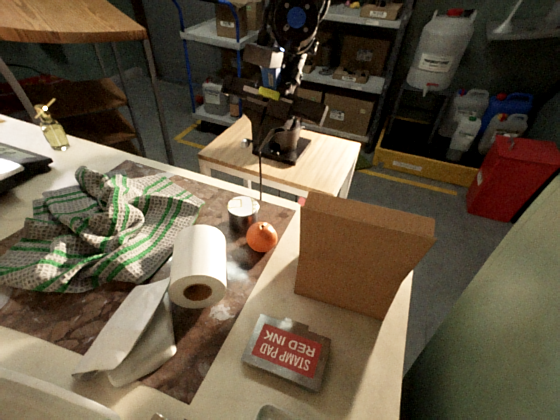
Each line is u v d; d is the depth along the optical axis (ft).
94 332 1.626
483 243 6.426
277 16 1.510
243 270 1.937
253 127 1.824
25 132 2.951
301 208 1.249
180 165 7.908
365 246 1.341
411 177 7.986
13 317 1.683
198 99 10.350
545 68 7.788
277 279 1.903
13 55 8.569
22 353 1.562
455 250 6.250
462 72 8.239
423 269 5.865
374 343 1.648
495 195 6.608
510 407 1.098
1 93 7.232
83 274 1.801
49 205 2.167
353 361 1.576
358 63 8.310
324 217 1.252
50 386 1.338
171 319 1.622
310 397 1.451
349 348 1.621
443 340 1.762
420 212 7.025
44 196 2.244
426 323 5.080
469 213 7.058
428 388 1.793
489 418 1.190
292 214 2.329
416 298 5.404
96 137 7.026
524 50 7.703
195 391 1.446
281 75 1.726
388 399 1.465
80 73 10.005
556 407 0.947
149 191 2.367
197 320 1.690
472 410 1.299
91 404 1.291
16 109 7.259
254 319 1.709
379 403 1.451
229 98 8.425
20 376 1.370
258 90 1.789
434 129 8.016
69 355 1.549
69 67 9.685
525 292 1.153
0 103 7.029
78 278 1.814
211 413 1.391
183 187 2.499
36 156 2.549
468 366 1.402
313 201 1.253
